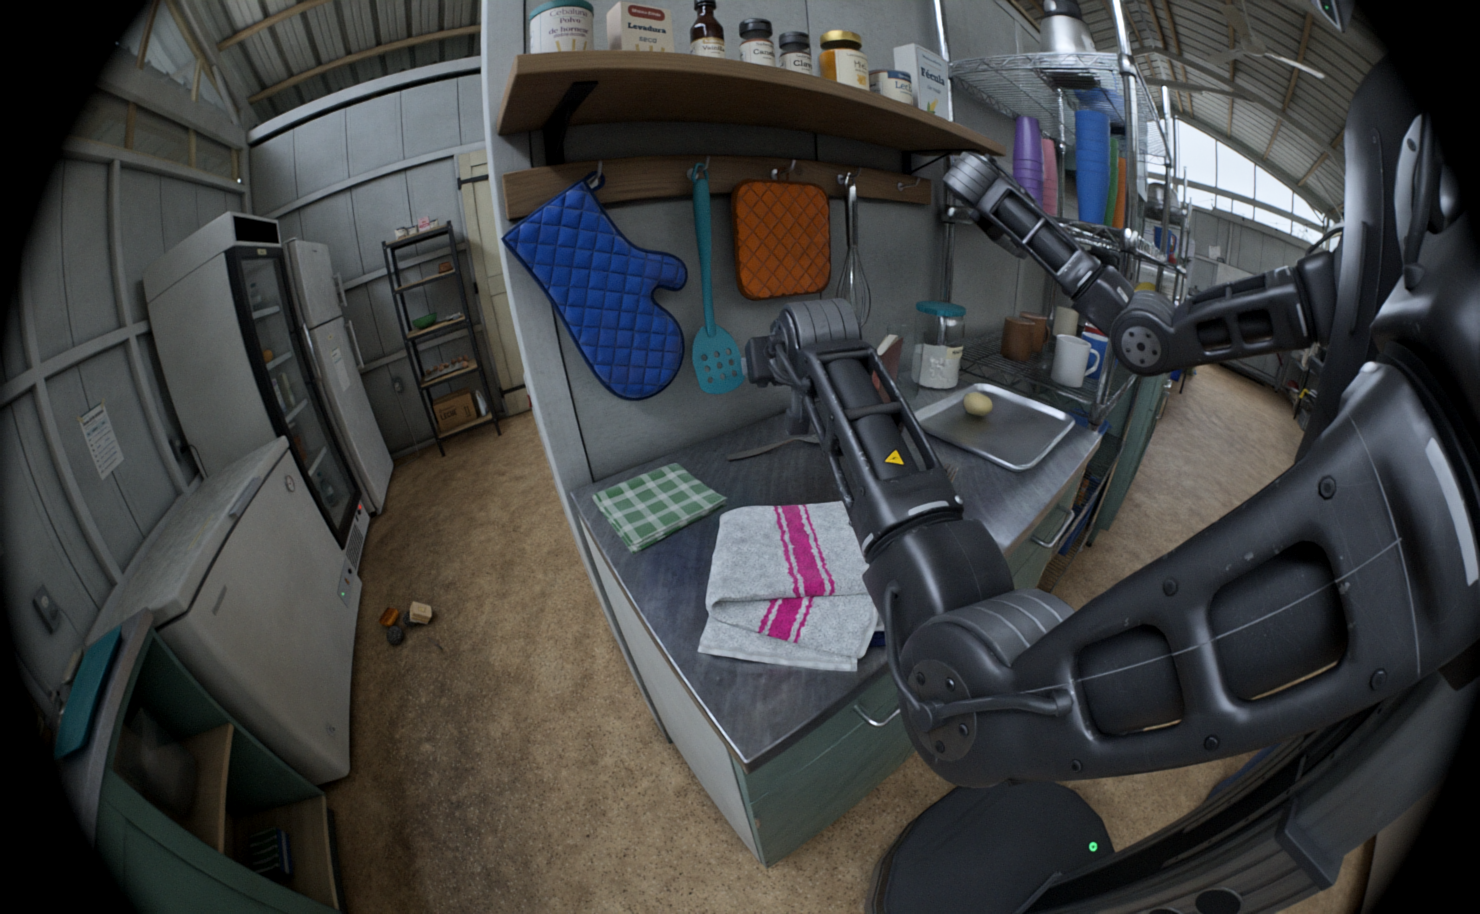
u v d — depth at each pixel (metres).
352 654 1.186
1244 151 2.493
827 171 0.632
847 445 0.283
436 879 0.614
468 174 2.250
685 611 0.419
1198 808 0.232
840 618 0.358
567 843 0.799
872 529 0.256
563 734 1.089
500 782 0.924
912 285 0.901
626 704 1.193
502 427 3.073
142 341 0.477
